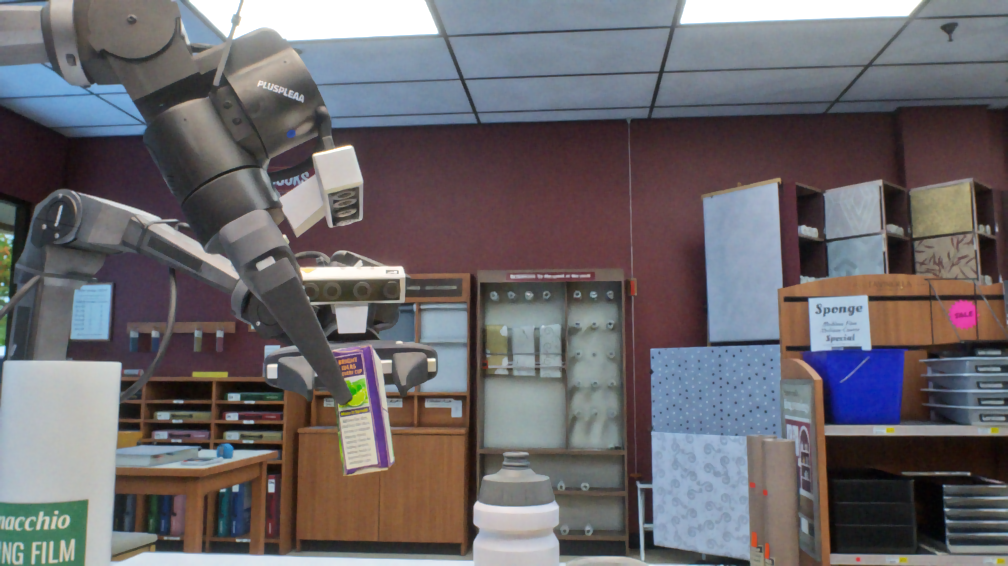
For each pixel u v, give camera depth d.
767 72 4.649
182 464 3.292
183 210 0.473
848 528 2.612
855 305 3.012
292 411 5.116
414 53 4.384
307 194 0.487
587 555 4.919
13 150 5.329
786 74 4.679
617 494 4.929
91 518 0.587
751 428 4.274
